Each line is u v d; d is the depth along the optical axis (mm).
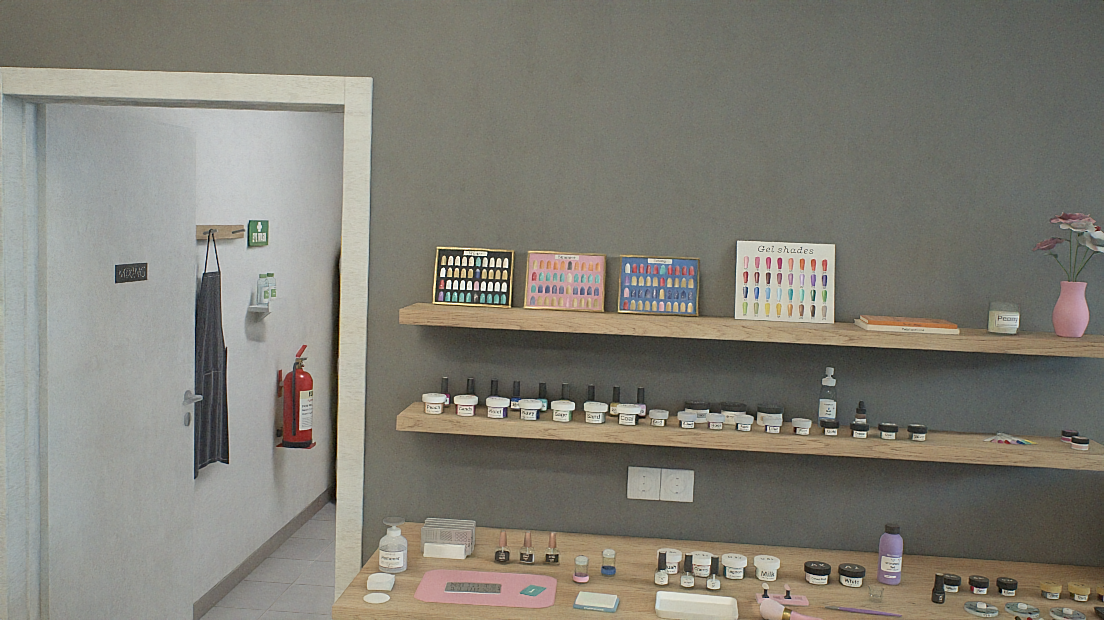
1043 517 2561
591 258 2593
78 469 3111
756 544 2631
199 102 2706
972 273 2523
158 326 3556
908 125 2505
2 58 2690
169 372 3651
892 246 2534
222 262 4448
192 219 3767
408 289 2650
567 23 2554
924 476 2577
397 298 2655
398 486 2700
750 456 2611
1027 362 2530
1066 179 2484
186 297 3751
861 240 2539
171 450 3695
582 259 2594
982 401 2548
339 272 5973
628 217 2584
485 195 2611
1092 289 2501
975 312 2531
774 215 2552
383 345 2670
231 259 4546
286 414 5163
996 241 2511
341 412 2682
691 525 2641
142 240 3419
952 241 2520
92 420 3174
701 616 2092
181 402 3753
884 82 2500
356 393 2674
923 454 2375
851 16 2493
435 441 2681
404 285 2650
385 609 2093
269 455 5149
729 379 2599
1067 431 2473
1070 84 2463
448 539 2430
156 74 2645
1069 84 2463
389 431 2689
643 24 2538
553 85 2571
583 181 2586
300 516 5658
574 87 2567
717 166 2554
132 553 3457
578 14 2550
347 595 2161
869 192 2527
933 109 2496
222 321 4479
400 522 2305
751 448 2409
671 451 2628
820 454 2397
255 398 4919
